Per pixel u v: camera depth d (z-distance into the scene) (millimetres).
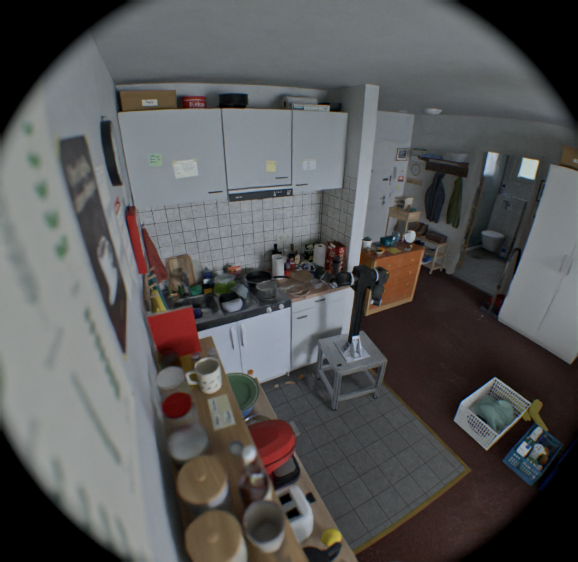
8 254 193
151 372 897
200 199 1916
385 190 4957
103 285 516
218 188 1937
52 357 237
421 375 2733
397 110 3947
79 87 538
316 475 1907
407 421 2284
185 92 1845
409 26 748
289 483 1085
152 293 1341
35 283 235
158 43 909
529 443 1878
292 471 1105
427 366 2838
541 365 2772
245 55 1171
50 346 239
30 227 242
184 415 721
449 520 1586
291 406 2429
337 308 2598
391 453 2041
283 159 2051
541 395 2422
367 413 2364
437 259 4836
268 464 960
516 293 3190
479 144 3709
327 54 1152
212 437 815
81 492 204
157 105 1632
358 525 1610
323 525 962
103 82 998
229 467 737
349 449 2080
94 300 428
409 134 4686
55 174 336
